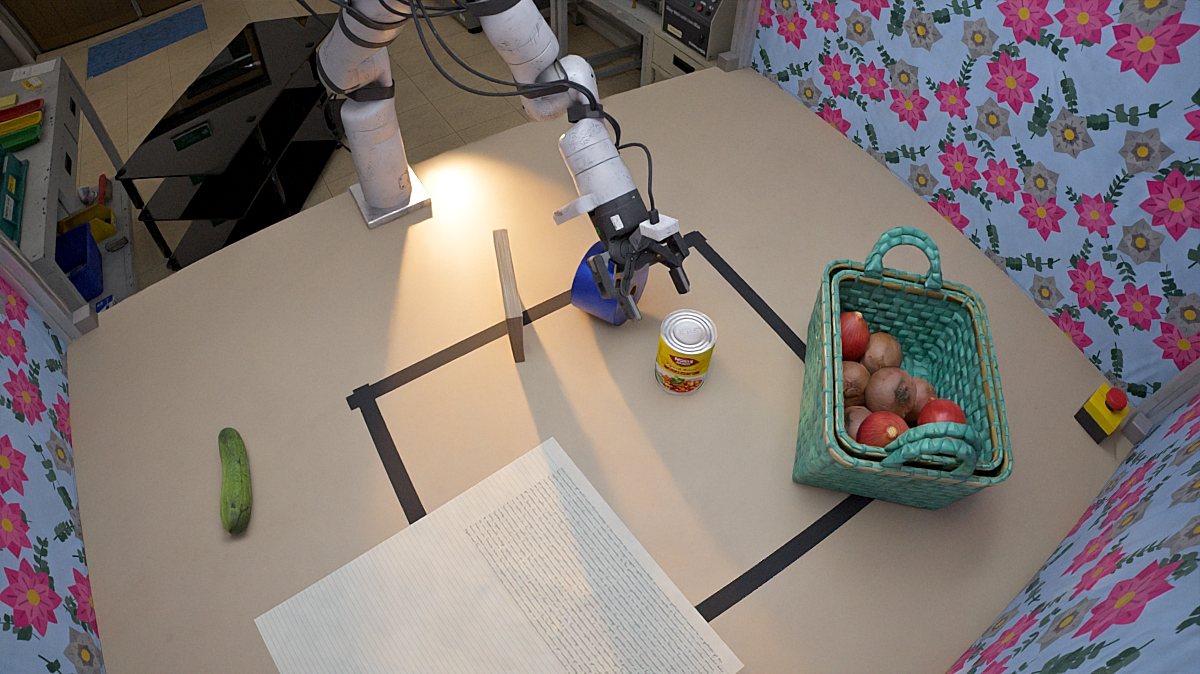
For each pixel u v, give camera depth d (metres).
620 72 2.901
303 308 1.020
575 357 0.971
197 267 1.078
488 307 1.024
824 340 0.799
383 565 0.780
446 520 0.819
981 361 0.789
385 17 0.697
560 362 0.966
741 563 0.791
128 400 0.907
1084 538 0.690
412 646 0.721
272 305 1.024
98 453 0.847
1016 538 0.796
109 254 2.021
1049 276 1.007
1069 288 0.975
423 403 0.921
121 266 1.983
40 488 0.709
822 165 1.259
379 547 0.793
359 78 0.911
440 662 0.712
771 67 1.422
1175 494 0.522
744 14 1.353
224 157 1.804
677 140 1.288
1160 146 0.727
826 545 0.803
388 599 0.754
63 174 1.532
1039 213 0.973
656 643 0.732
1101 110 0.781
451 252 1.094
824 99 1.328
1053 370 0.970
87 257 1.808
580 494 0.845
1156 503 0.548
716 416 0.916
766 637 0.735
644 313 1.022
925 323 0.909
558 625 0.744
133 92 3.115
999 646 0.603
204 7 3.799
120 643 0.682
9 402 0.716
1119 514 0.635
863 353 0.902
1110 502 0.722
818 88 1.327
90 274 1.818
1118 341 0.913
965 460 0.639
